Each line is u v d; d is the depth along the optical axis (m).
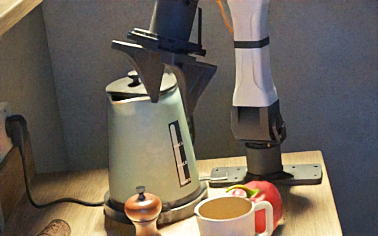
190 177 1.394
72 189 1.554
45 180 1.611
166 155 1.358
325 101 1.888
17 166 1.532
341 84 1.873
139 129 1.341
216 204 1.236
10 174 1.487
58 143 1.898
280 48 1.854
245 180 1.476
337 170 1.941
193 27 1.849
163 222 1.368
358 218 1.978
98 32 1.865
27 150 1.605
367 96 1.879
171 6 1.134
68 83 1.908
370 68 1.857
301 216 1.343
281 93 1.888
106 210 1.421
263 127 1.413
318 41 1.844
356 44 1.841
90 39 1.871
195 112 1.914
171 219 1.370
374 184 1.947
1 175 1.436
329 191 1.422
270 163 1.462
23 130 1.385
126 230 1.364
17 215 1.469
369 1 1.809
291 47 1.852
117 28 1.859
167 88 1.348
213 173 1.522
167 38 1.113
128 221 1.378
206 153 1.945
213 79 1.886
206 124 1.922
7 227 1.426
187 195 1.390
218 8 1.832
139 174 1.359
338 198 1.964
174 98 1.363
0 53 1.529
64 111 1.930
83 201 1.480
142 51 1.188
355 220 1.980
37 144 1.723
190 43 1.148
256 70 1.397
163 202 1.371
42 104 1.789
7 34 1.582
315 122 1.906
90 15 1.853
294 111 1.900
